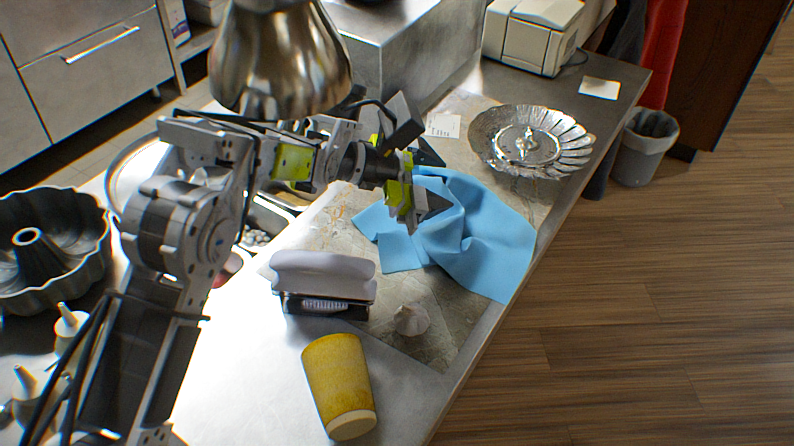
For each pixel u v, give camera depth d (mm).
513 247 983
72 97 2465
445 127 1212
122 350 518
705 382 1974
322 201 1048
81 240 1150
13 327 1021
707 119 2608
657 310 2174
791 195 2650
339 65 617
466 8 1438
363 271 796
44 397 491
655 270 2310
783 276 2314
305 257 798
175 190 513
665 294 2228
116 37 2467
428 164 928
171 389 524
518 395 1913
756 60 2373
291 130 771
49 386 493
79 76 2455
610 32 1610
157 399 508
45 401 491
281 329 857
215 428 751
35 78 2303
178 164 563
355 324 867
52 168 2594
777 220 2534
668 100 2647
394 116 789
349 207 1039
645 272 2301
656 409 1898
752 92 3233
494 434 1818
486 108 1267
